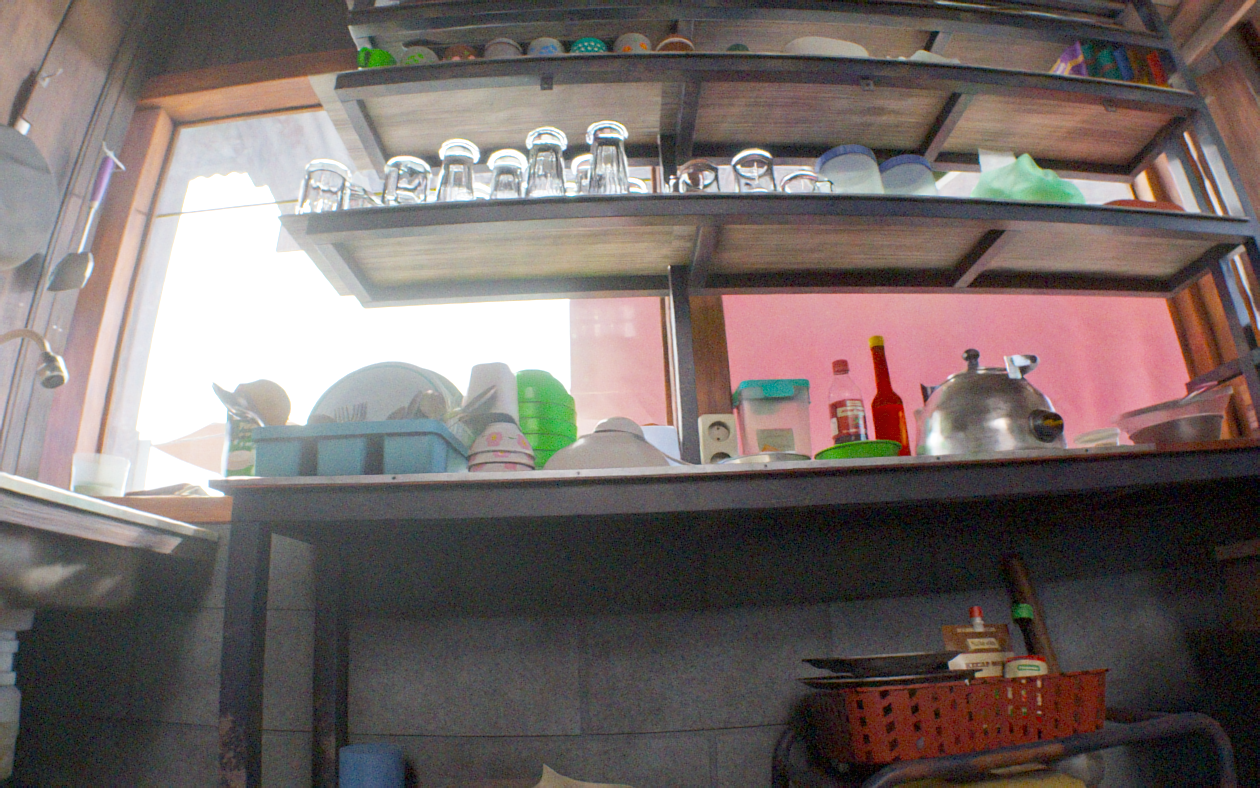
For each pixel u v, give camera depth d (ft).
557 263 3.699
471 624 3.415
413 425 2.651
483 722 3.269
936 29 3.644
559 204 3.132
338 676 3.189
